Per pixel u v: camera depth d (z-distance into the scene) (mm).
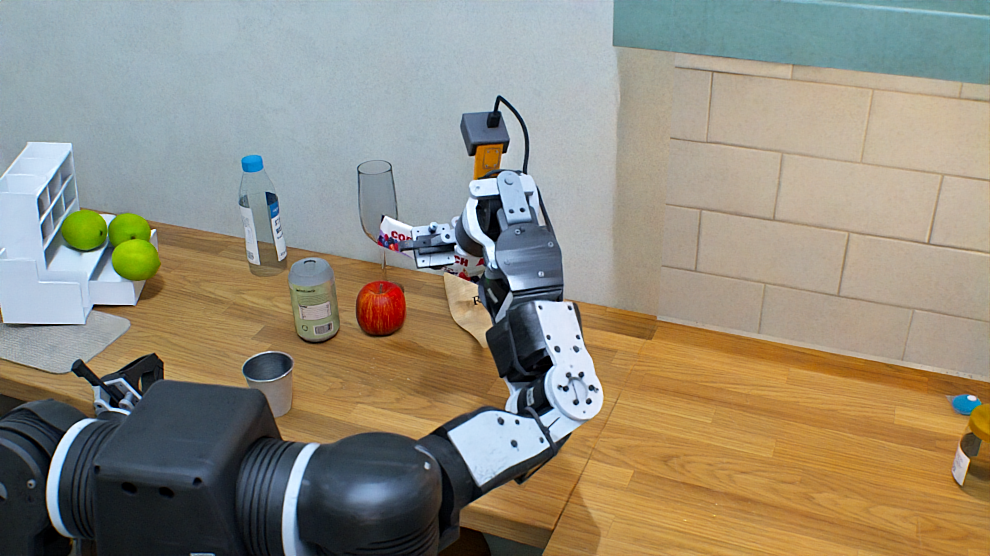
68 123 1787
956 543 1082
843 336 1392
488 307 1004
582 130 1404
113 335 1481
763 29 923
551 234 957
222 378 1386
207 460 730
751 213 1356
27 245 1476
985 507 1128
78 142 1801
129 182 1799
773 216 1346
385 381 1371
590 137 1404
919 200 1258
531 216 963
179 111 1672
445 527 811
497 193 973
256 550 755
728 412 1294
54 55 1721
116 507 743
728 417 1285
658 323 1481
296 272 1414
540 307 919
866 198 1284
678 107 1323
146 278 1524
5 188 1487
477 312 1511
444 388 1354
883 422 1267
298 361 1418
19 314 1487
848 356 1395
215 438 752
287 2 1487
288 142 1615
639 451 1232
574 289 1539
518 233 946
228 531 739
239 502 748
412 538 747
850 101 1232
